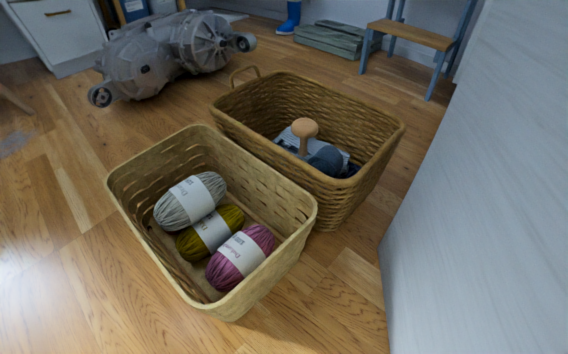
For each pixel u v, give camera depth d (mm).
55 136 813
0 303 434
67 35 1060
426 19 1149
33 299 442
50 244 527
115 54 761
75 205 609
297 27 1337
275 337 433
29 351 384
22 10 916
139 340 411
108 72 798
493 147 215
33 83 1120
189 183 476
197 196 468
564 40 146
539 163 164
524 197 176
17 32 1290
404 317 379
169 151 553
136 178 517
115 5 1322
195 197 466
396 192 671
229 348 416
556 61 151
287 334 437
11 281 463
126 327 424
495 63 209
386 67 1220
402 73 1184
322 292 493
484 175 227
